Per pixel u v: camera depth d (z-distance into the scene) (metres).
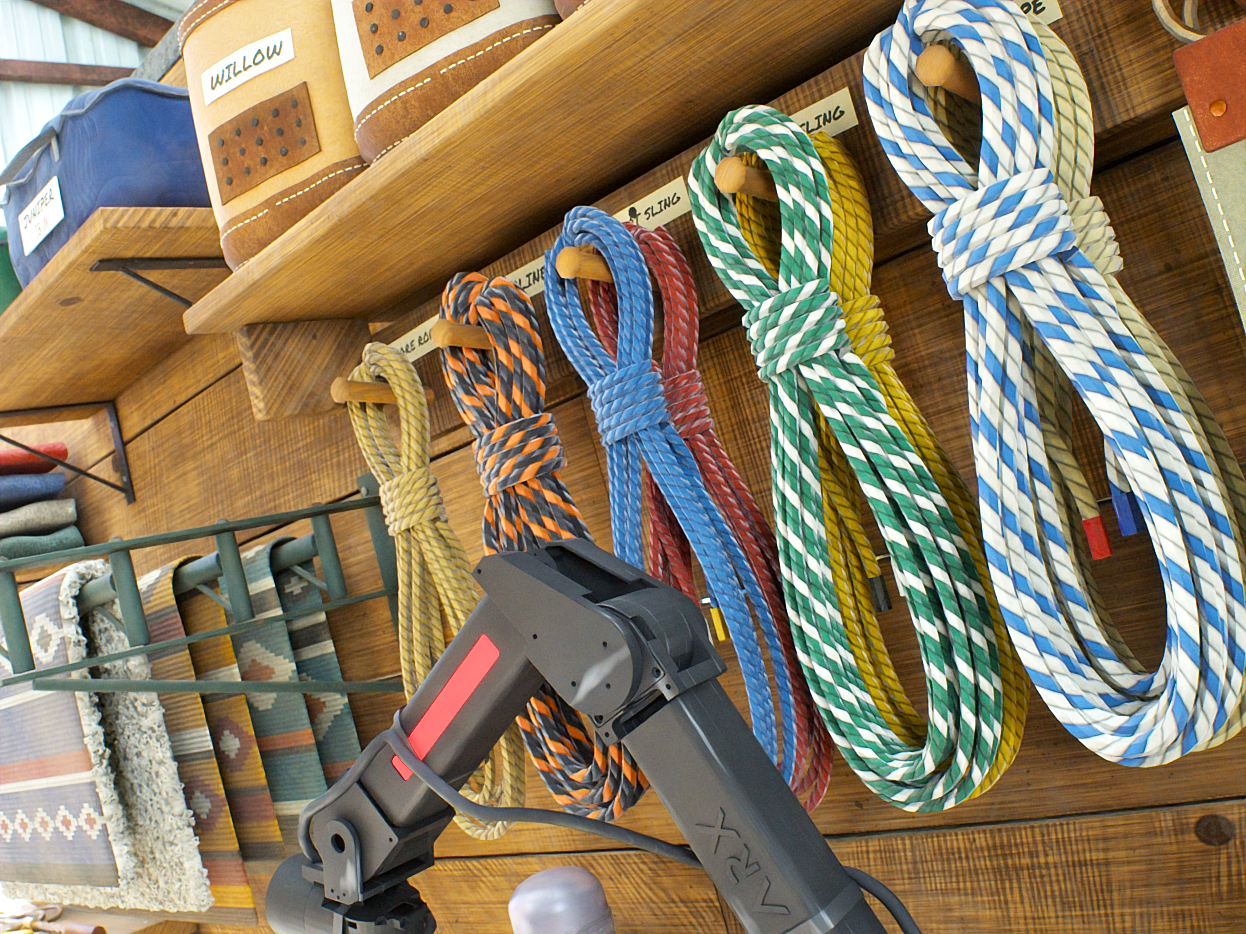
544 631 0.682
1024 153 0.681
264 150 1.069
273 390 1.165
